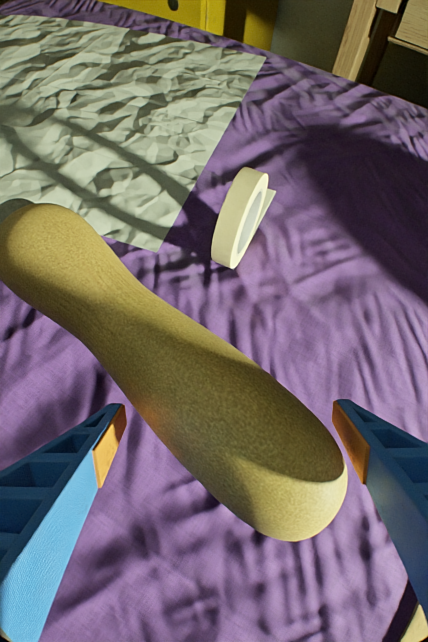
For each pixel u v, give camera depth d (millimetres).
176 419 87
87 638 176
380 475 75
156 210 346
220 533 208
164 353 92
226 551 203
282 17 1072
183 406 87
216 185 372
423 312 302
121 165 378
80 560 196
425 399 261
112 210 342
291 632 184
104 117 424
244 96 471
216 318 286
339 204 368
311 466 81
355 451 87
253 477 80
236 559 202
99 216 337
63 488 68
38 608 55
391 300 307
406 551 63
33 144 388
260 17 972
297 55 1138
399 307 303
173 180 371
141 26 573
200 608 188
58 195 348
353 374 268
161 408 90
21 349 261
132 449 229
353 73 635
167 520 210
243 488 81
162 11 771
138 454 228
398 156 422
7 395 242
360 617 189
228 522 211
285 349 275
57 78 467
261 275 312
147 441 233
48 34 543
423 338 288
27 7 614
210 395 86
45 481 79
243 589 194
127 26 570
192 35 564
